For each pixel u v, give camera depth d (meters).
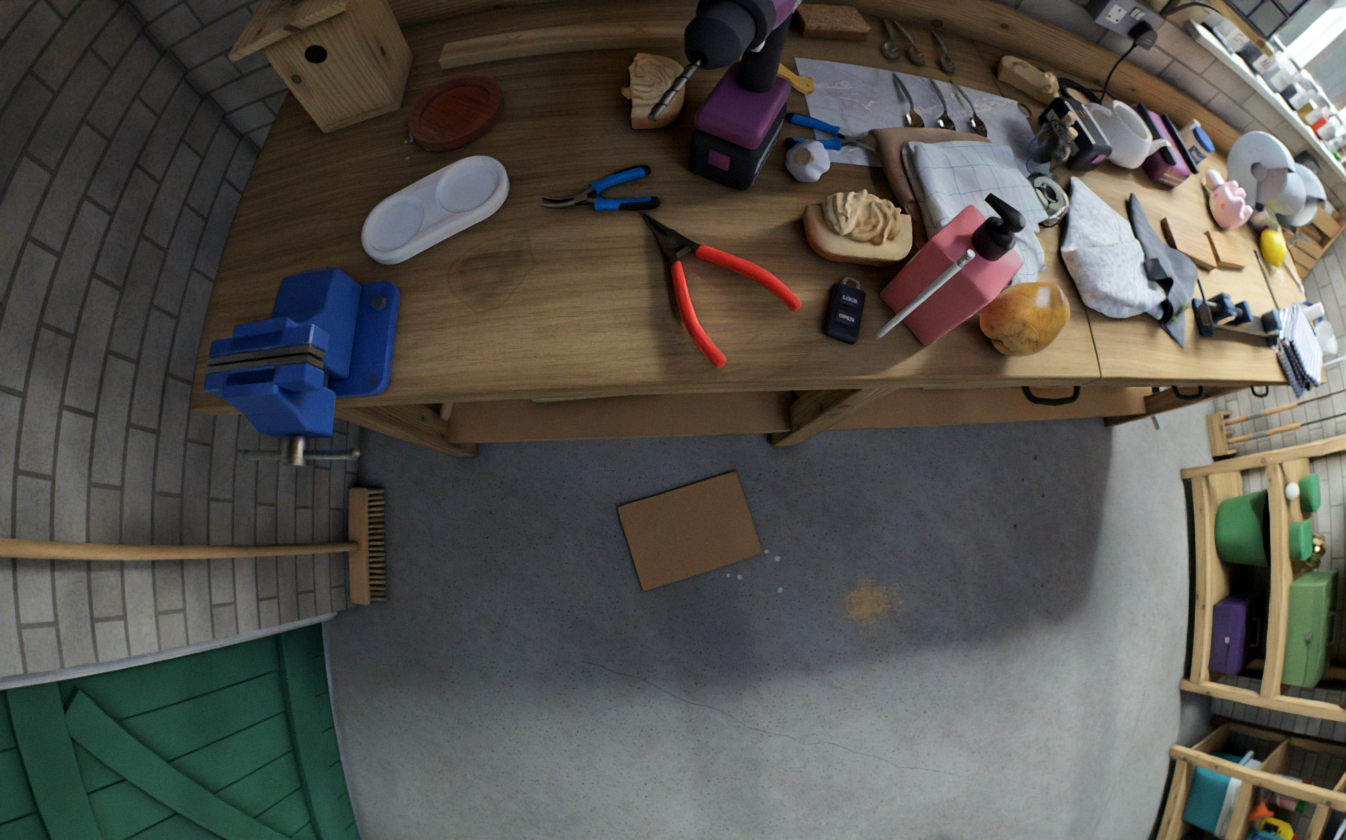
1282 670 0.765
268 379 0.332
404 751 1.143
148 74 0.397
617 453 1.357
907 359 0.491
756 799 1.168
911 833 1.141
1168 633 1.288
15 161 0.189
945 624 1.291
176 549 0.541
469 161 0.501
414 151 0.523
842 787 1.180
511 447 1.347
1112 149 0.555
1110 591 1.321
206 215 0.657
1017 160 0.565
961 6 0.561
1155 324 0.528
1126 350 0.514
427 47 0.567
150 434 0.555
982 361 0.495
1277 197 0.483
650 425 1.156
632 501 1.332
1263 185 0.508
